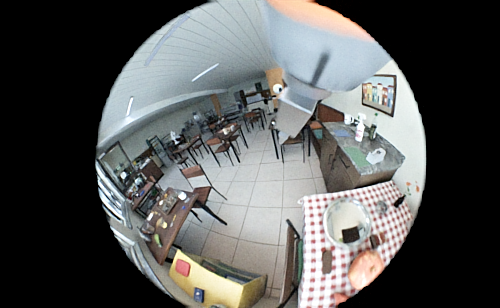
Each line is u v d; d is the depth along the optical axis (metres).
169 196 0.922
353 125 0.915
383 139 0.490
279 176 1.814
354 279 0.108
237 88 7.308
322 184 1.406
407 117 0.196
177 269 0.299
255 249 0.921
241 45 1.523
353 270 0.144
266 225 1.157
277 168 2.000
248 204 1.494
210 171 2.553
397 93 0.215
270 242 0.961
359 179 0.491
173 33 0.382
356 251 0.229
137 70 0.495
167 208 0.760
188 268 0.325
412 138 0.188
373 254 0.139
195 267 0.346
